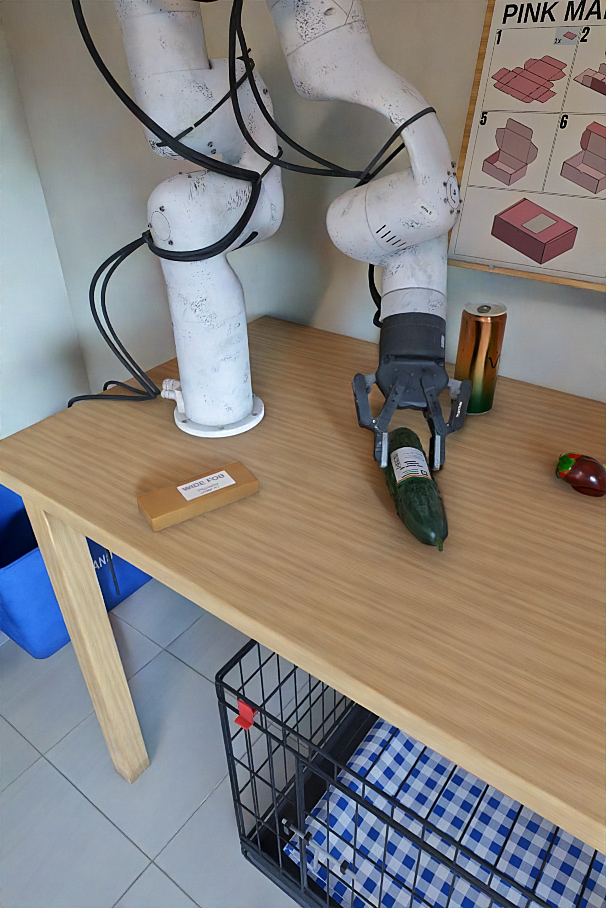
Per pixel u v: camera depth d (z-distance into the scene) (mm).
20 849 1117
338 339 1092
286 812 1151
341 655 527
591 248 759
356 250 679
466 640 536
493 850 1072
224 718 883
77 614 946
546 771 439
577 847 1071
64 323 1649
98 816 1162
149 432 842
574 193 754
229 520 681
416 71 851
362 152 952
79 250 1508
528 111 759
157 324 1456
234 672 1422
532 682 500
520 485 721
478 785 1165
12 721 1332
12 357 1562
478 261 844
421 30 824
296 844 1066
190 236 687
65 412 895
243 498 713
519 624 550
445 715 477
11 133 1390
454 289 963
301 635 545
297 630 550
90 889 1061
